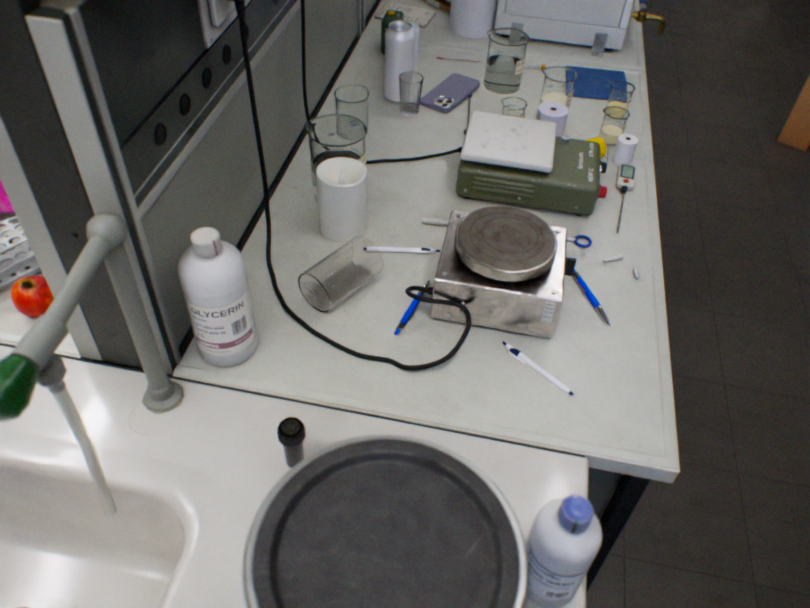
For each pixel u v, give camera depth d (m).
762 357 2.331
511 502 0.930
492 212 1.152
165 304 1.005
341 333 1.127
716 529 1.891
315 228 1.307
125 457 0.952
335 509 0.644
